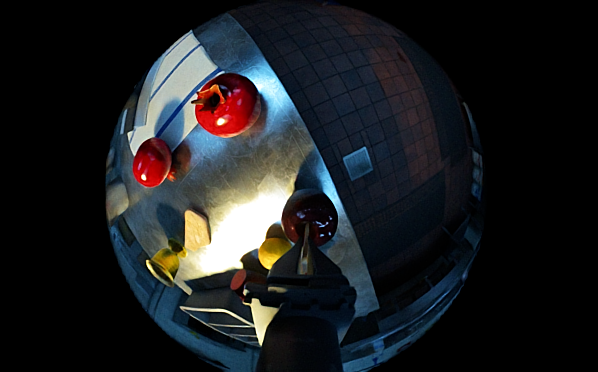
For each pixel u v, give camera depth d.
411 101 0.935
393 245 1.546
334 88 0.934
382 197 1.288
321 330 0.070
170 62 0.143
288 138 0.230
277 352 0.051
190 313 0.339
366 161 1.154
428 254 1.750
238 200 0.269
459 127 0.953
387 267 1.725
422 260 1.791
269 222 0.289
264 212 0.280
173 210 0.275
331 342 0.061
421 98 0.909
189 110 0.199
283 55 0.825
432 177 1.219
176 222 0.287
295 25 0.692
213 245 0.312
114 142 0.177
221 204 0.271
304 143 0.234
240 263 0.335
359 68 0.858
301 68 0.871
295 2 0.497
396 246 1.559
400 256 1.658
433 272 1.425
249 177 0.253
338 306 0.082
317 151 0.239
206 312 0.405
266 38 0.745
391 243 1.528
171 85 0.172
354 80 0.903
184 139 0.219
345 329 0.082
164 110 0.191
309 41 0.770
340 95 0.954
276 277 0.097
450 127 0.979
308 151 0.239
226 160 0.239
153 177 0.171
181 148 0.225
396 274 1.841
